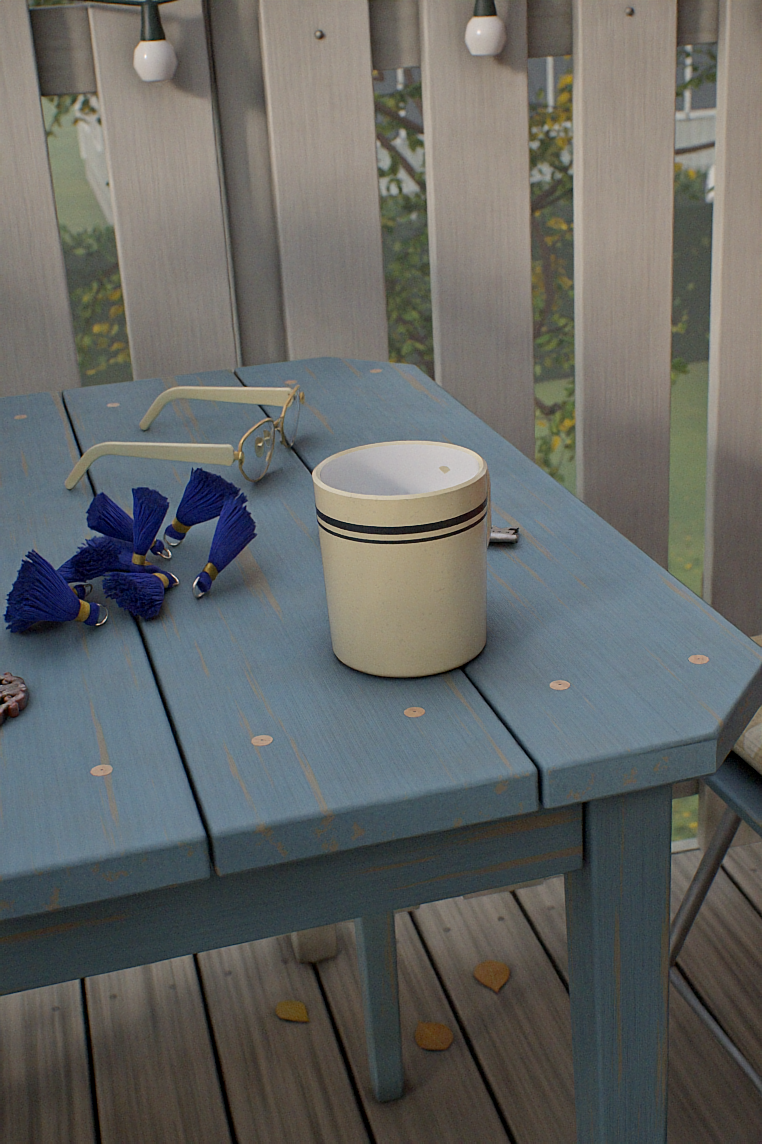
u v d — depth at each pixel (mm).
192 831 606
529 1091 1485
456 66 1356
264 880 687
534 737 660
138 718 697
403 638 707
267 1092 1504
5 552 900
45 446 1088
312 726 681
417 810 627
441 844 707
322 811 616
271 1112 1478
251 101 1344
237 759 657
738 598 1630
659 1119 801
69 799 634
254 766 651
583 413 1508
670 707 679
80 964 676
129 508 959
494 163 1396
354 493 685
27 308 1341
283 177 1354
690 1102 1459
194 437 1089
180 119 1315
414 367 1230
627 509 1559
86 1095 1514
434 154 1379
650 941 756
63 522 942
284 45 1314
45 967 671
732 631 747
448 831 705
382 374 1216
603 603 786
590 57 1382
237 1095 1502
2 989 669
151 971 1690
